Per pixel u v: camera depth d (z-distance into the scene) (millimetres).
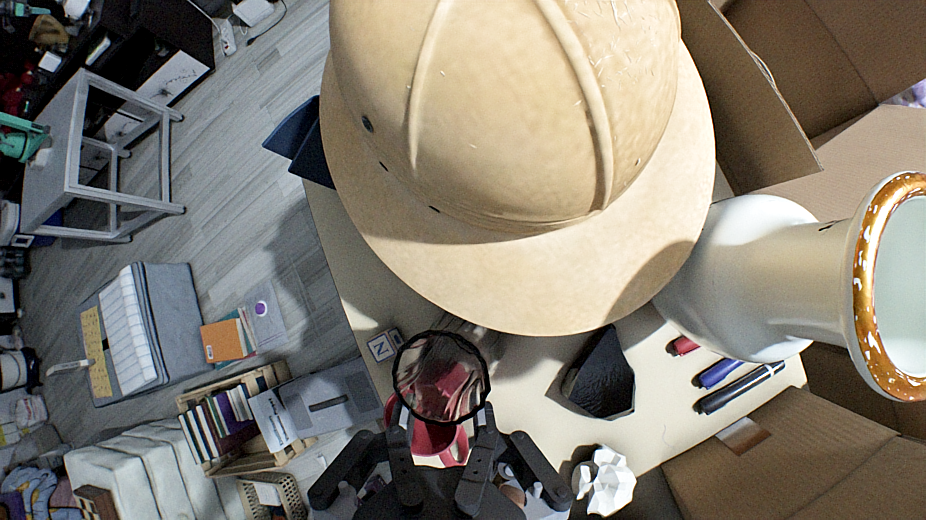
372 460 176
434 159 128
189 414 982
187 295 1281
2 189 1179
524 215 147
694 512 239
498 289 203
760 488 218
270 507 1118
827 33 422
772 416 293
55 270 1687
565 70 99
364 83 124
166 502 824
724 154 425
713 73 356
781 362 314
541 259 193
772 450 250
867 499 133
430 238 206
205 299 1338
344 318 1201
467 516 126
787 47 525
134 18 1059
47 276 1712
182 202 1447
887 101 416
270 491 1089
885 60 341
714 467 280
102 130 1375
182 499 890
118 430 1371
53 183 873
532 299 201
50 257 1726
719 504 230
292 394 1009
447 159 125
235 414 1007
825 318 113
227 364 1219
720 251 191
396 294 429
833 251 112
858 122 381
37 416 1471
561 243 190
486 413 212
